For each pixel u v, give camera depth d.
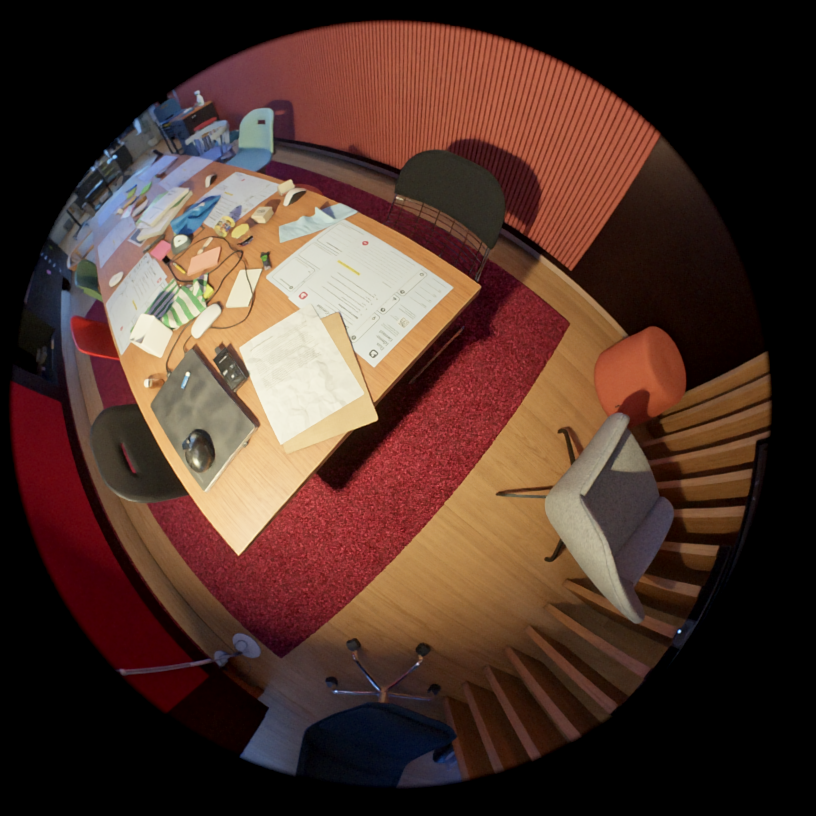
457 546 1.260
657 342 1.014
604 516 0.792
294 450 0.624
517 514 1.289
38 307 0.955
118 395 1.437
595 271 1.252
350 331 0.691
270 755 0.761
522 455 1.357
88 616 0.393
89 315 1.651
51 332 1.178
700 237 0.520
